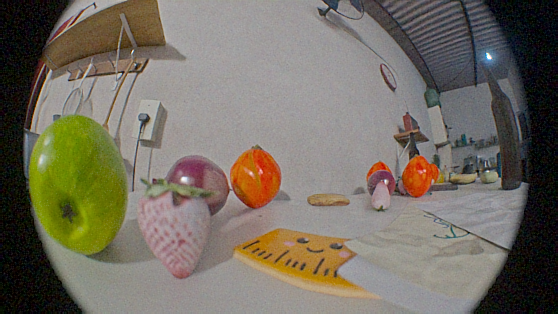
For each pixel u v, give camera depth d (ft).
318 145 1.779
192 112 1.295
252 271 0.208
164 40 1.152
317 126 1.822
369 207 0.733
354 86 2.334
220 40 1.515
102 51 0.710
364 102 2.367
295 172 1.606
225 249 0.281
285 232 0.364
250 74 1.594
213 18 1.521
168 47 1.236
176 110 1.231
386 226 0.389
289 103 1.722
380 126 2.469
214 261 0.220
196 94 1.331
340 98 2.099
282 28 1.952
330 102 1.992
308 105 1.825
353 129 2.093
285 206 0.866
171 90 1.227
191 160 0.417
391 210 0.586
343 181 1.853
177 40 1.288
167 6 1.224
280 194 1.503
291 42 1.949
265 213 0.672
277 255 0.235
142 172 1.012
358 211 0.670
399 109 3.145
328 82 2.062
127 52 0.972
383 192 0.613
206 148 1.304
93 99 0.737
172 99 1.224
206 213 0.182
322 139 1.818
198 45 1.395
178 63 1.279
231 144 1.400
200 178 0.392
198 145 1.278
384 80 3.066
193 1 1.421
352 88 2.293
